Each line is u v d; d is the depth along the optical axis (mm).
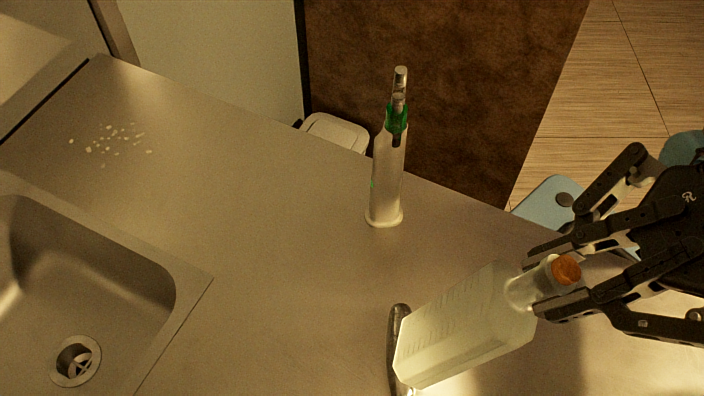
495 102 1226
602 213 369
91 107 704
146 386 513
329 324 547
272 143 672
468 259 587
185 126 686
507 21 1056
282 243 597
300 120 1581
